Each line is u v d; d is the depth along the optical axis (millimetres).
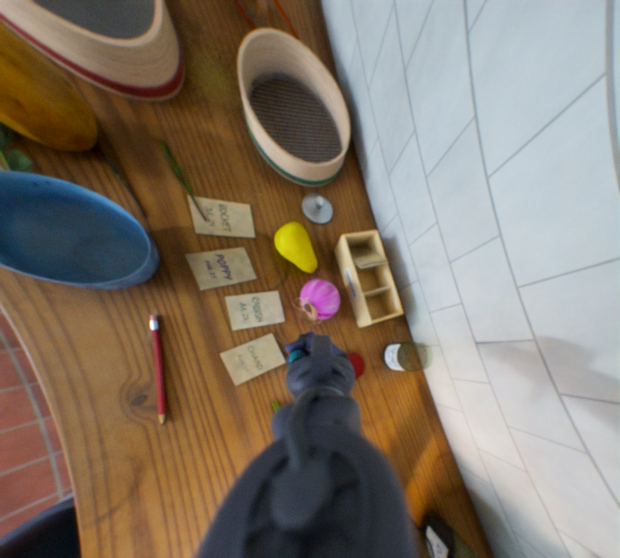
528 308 267
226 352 347
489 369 335
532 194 240
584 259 222
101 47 317
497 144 257
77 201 294
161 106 365
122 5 368
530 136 235
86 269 307
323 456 70
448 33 286
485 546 480
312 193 430
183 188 359
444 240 339
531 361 282
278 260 396
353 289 405
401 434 445
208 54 398
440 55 296
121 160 339
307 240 363
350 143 480
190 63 387
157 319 323
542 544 372
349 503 57
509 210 258
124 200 333
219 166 381
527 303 266
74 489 289
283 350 381
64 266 296
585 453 273
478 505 468
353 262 393
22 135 314
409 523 55
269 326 377
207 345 342
